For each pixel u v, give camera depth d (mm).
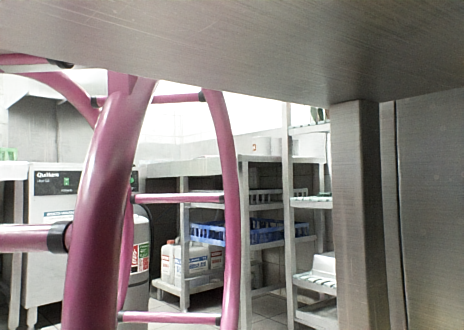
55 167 2153
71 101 923
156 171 2427
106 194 367
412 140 411
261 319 2112
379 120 407
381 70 292
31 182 2078
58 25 201
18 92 2271
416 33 223
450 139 384
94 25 200
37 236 368
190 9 182
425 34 225
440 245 391
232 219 1088
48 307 2468
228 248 1086
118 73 429
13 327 2067
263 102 2664
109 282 356
